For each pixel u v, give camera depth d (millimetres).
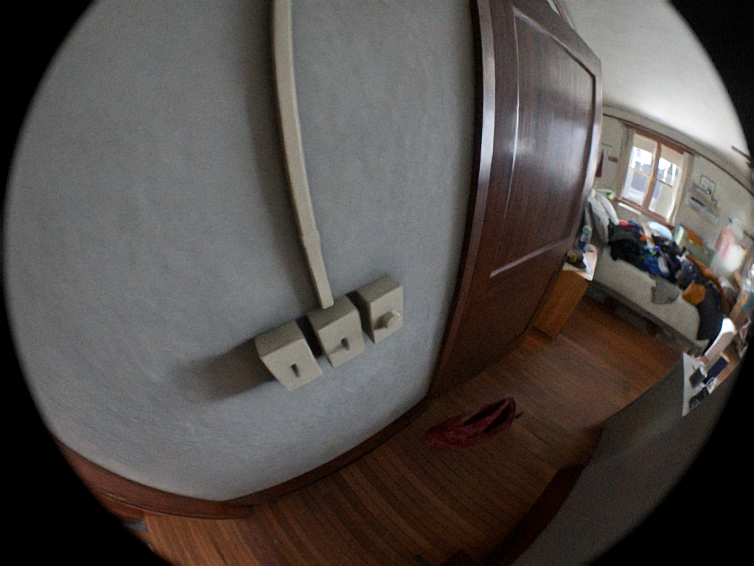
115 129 81
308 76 183
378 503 652
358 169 272
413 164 324
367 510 613
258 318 264
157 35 63
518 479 630
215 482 321
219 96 141
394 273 402
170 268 169
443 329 688
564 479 449
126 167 105
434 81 278
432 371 852
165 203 147
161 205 145
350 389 494
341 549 372
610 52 697
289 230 249
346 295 350
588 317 1536
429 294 519
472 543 342
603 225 1512
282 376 278
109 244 110
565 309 1277
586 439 657
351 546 396
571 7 465
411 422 1093
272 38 134
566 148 581
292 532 428
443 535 431
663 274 921
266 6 113
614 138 2465
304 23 147
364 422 681
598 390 917
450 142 354
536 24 296
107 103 61
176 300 183
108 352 117
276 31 131
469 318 772
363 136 256
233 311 237
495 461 780
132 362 146
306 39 159
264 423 353
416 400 956
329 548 369
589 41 743
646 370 796
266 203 219
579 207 808
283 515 519
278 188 221
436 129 322
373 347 467
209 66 119
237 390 280
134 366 149
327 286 304
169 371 191
